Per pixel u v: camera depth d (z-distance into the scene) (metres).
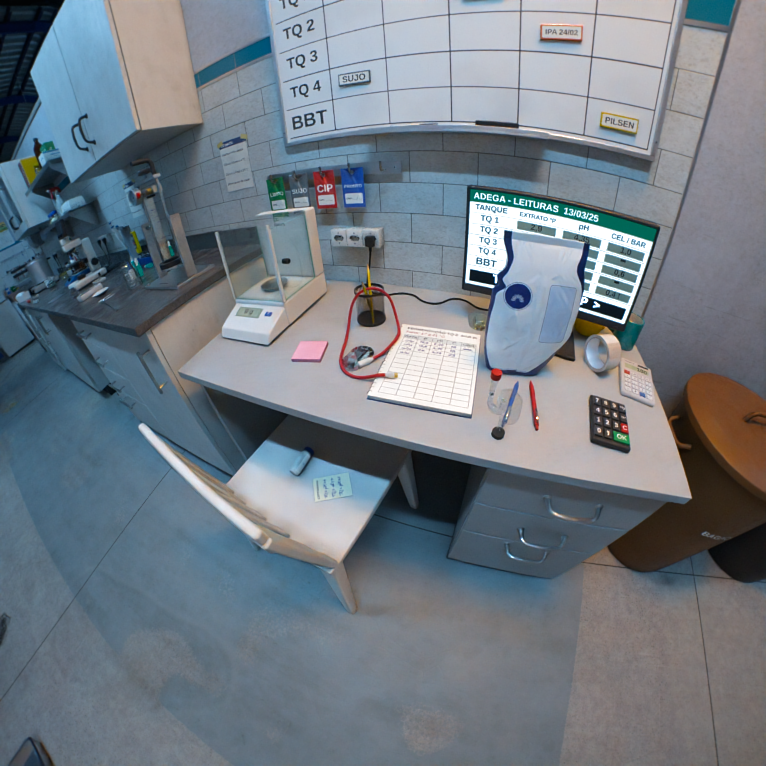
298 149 0.799
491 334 0.604
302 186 0.852
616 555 0.854
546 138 0.503
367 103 0.630
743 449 0.418
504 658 0.689
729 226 0.432
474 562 0.923
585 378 0.624
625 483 0.413
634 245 0.482
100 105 0.541
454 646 0.749
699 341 0.657
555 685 0.581
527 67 0.434
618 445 0.460
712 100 0.292
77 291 1.100
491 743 0.485
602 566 0.854
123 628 0.725
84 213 1.263
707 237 0.483
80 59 0.428
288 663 0.722
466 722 0.547
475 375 0.642
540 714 0.522
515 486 0.549
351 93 0.618
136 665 0.630
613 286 0.566
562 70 0.407
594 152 0.515
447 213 0.802
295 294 0.848
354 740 0.529
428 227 0.854
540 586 0.859
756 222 0.383
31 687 0.453
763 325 0.502
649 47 0.287
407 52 0.498
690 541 0.560
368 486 0.804
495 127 0.534
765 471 0.362
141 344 0.761
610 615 0.706
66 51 0.409
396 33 0.467
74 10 0.318
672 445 0.447
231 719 0.552
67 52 0.412
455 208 0.783
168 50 0.529
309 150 0.793
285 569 0.997
